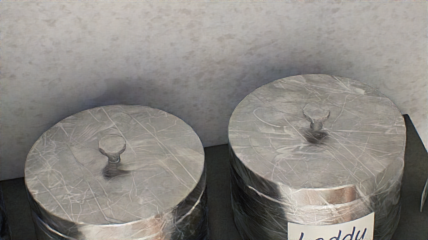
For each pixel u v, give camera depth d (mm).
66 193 1062
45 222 1064
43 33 1145
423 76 1272
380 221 1108
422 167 1229
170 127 1127
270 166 1077
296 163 1077
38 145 1117
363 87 1160
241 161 1086
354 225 1088
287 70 1231
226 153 1262
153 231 1047
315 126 1109
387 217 1116
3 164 1238
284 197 1068
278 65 1225
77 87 1194
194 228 1090
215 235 1168
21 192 1231
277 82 1173
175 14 1161
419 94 1287
